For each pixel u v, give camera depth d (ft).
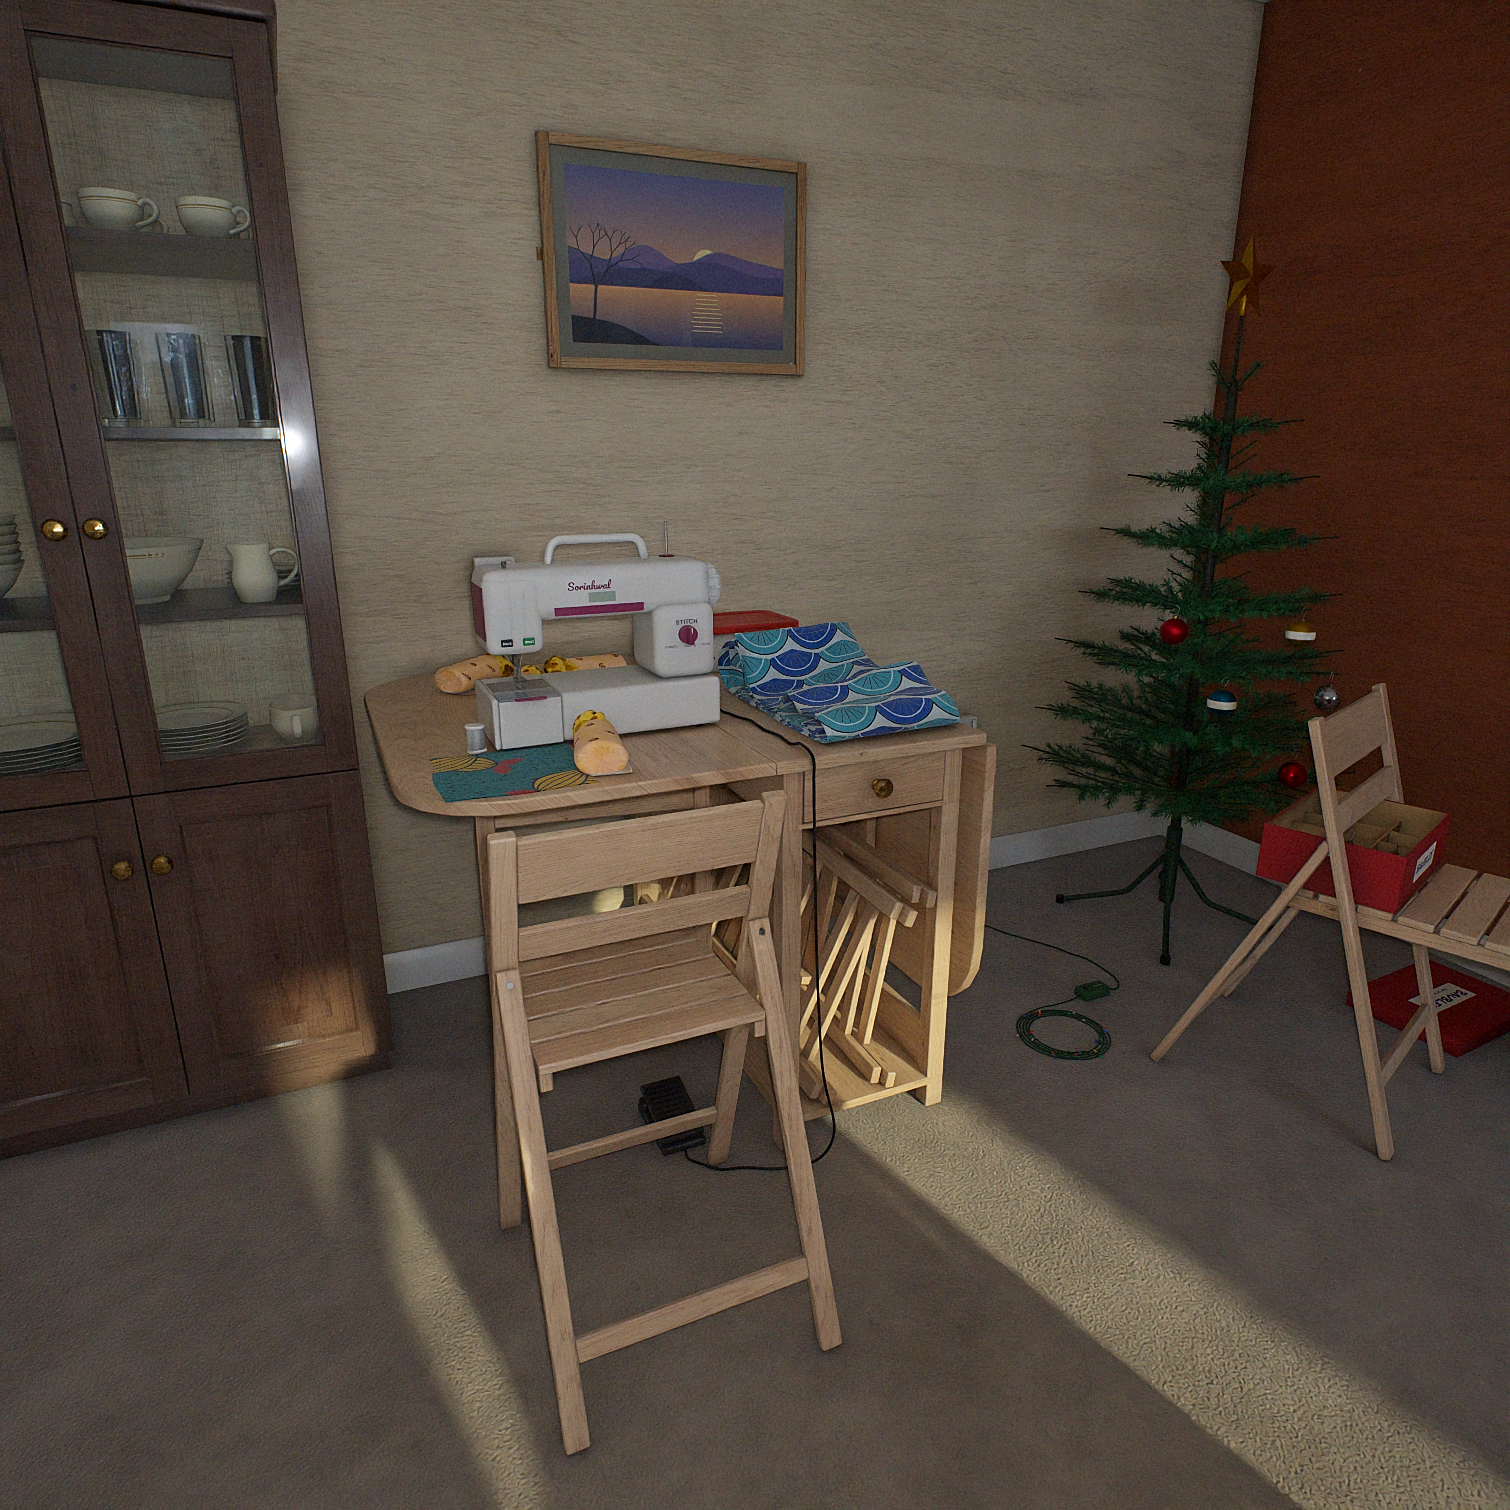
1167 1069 6.662
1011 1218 5.376
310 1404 4.339
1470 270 7.339
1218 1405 4.322
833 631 6.511
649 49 6.656
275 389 5.243
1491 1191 5.560
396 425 6.632
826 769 5.294
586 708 5.349
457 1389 4.407
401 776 4.866
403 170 6.261
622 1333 4.243
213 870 5.746
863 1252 5.151
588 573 5.268
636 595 5.398
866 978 6.864
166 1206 5.480
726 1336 4.666
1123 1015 7.298
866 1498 3.944
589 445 7.186
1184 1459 4.092
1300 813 6.469
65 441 4.924
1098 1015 7.299
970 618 8.982
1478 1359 4.536
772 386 7.634
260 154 4.939
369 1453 4.127
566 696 5.288
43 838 5.344
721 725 5.729
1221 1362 4.525
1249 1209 5.434
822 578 8.254
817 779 5.288
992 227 8.040
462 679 6.414
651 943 5.298
